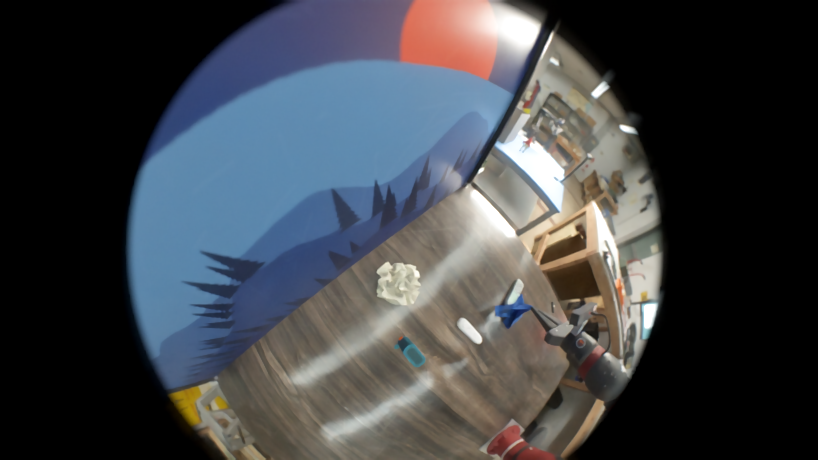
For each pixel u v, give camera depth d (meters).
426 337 0.417
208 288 0.104
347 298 0.451
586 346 0.095
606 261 0.298
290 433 0.219
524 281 0.480
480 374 0.363
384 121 0.142
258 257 0.164
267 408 0.252
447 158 0.320
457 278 0.483
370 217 0.322
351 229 0.306
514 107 0.226
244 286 0.171
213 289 0.113
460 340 0.411
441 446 0.240
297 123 0.084
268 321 0.330
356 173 0.191
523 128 2.581
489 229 0.553
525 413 0.252
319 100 0.079
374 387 0.352
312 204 0.179
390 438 0.266
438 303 0.454
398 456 0.222
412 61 0.078
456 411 0.311
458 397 0.334
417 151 0.232
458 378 0.363
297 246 0.220
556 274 1.022
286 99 0.060
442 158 0.305
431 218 0.557
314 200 0.177
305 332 0.403
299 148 0.106
